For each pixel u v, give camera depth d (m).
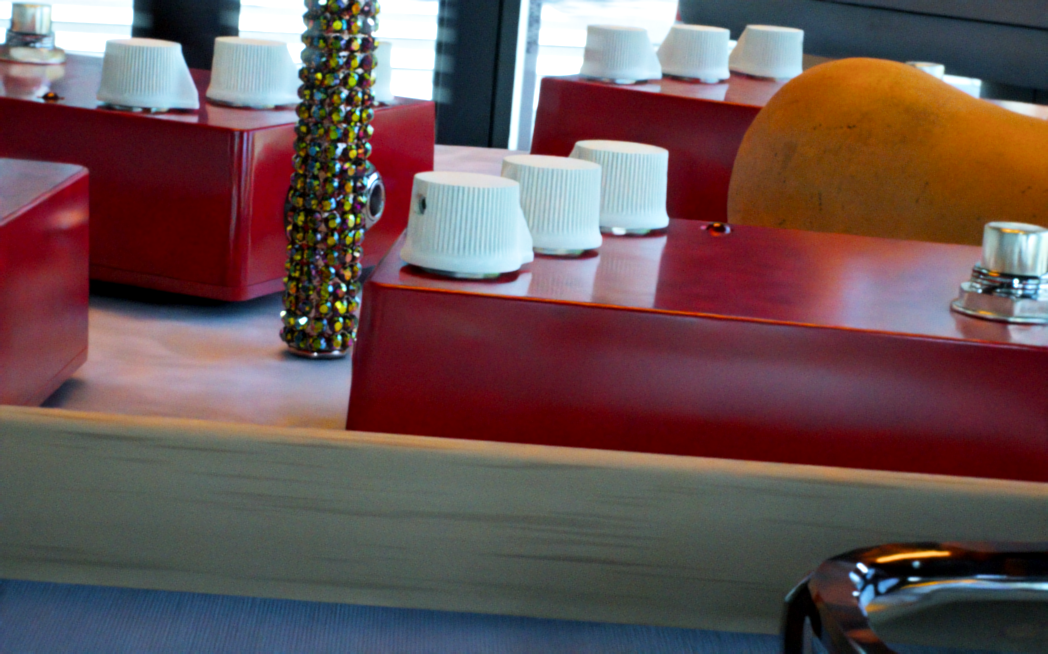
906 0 1.419
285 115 0.576
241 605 0.335
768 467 0.341
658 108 0.686
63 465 0.337
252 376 0.501
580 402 0.390
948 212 0.546
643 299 0.395
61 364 0.463
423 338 0.390
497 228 0.402
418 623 0.334
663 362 0.388
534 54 3.901
